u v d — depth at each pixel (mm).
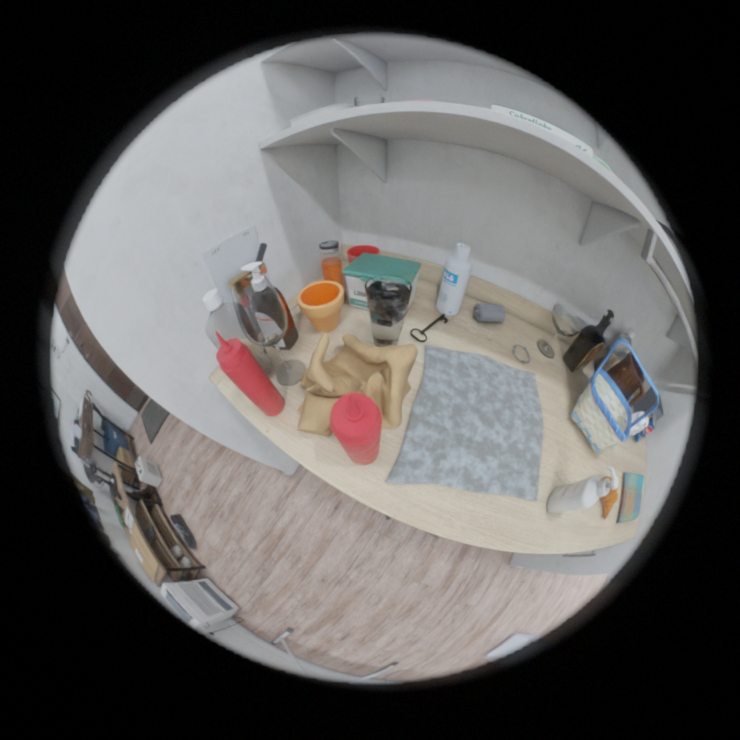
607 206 110
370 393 324
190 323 320
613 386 250
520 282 480
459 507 252
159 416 1151
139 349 208
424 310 545
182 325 301
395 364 308
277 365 431
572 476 237
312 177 417
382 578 653
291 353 452
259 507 886
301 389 394
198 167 150
